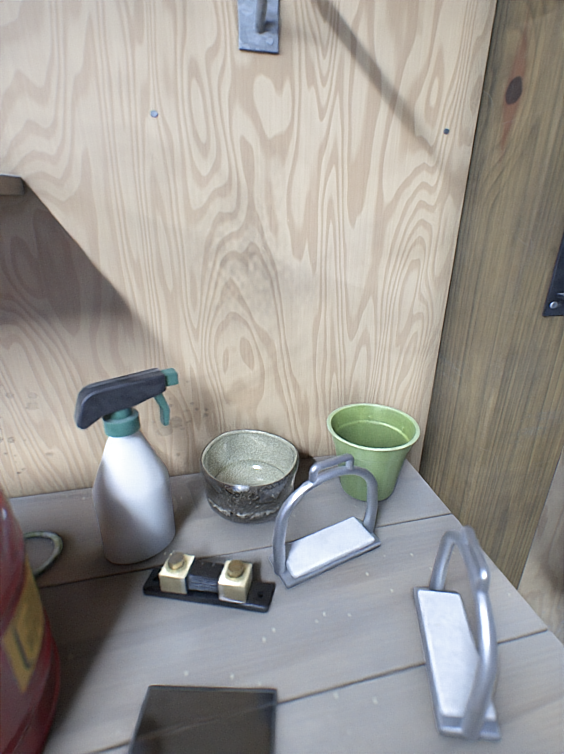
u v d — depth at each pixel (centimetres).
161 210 46.1
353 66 45.3
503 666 35.6
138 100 41.8
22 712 27.6
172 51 40.9
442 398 63.0
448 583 43.2
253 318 53.4
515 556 66.1
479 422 55.0
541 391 53.7
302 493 40.7
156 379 40.5
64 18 38.1
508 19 45.3
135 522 42.7
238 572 39.3
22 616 27.9
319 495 55.6
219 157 45.5
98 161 42.9
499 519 61.6
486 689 28.1
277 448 56.0
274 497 47.0
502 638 37.9
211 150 45.0
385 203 51.9
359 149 48.7
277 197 48.5
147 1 39.0
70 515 51.4
